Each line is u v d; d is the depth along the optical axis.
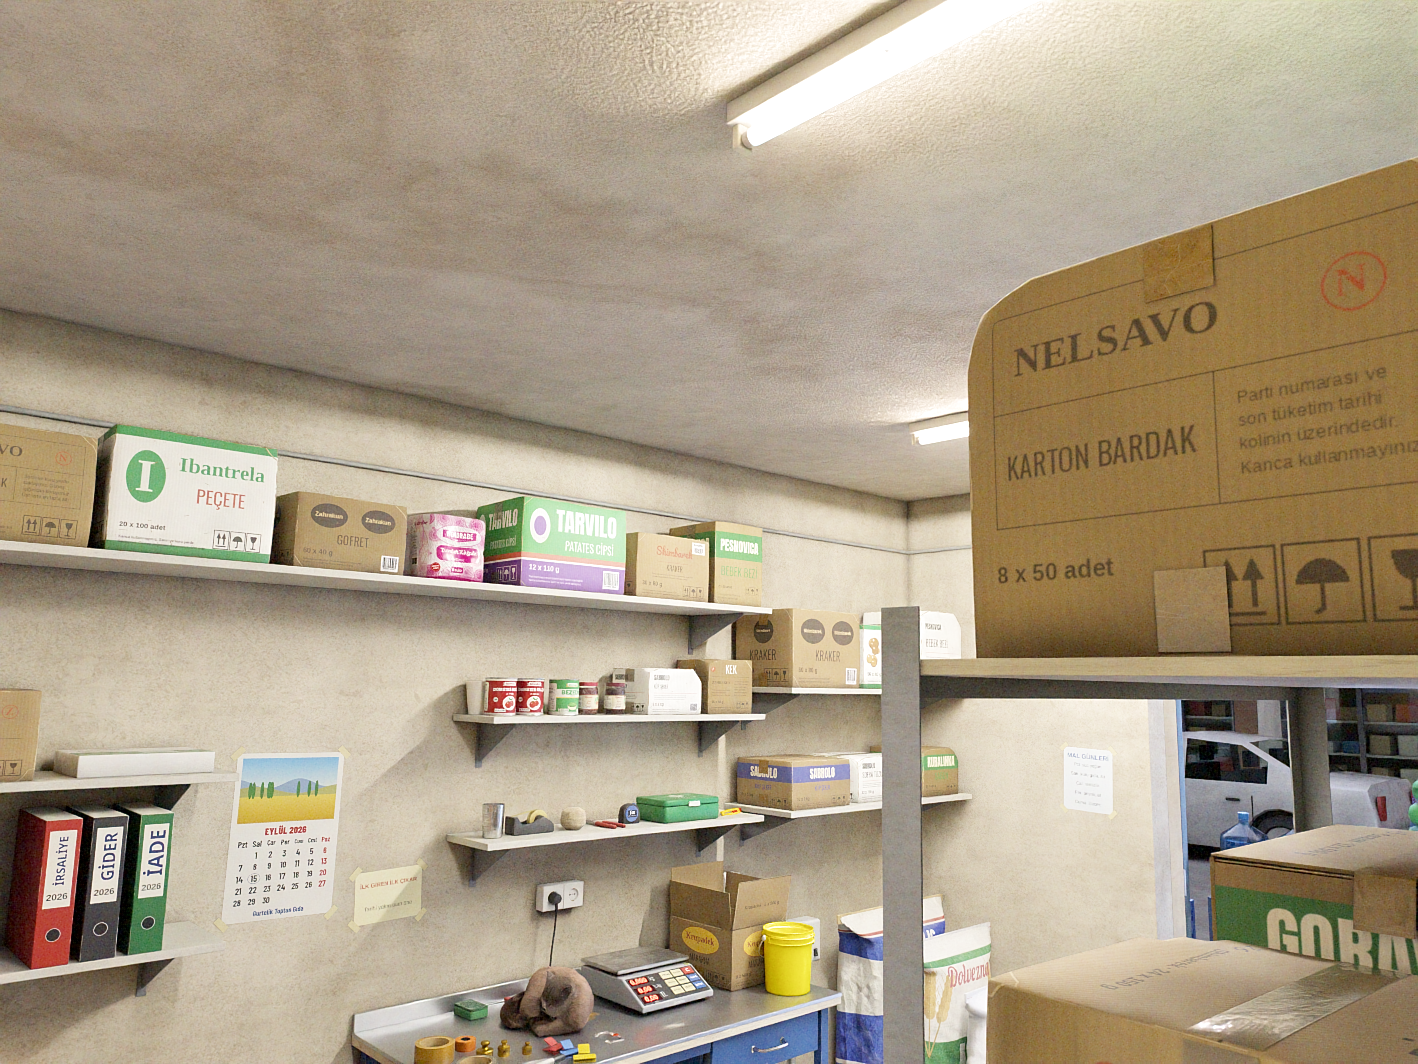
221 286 2.406
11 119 1.694
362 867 3.058
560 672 3.593
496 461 3.500
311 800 2.975
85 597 2.640
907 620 0.791
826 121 1.658
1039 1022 0.754
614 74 1.540
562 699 3.354
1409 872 0.943
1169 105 1.596
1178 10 1.374
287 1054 2.866
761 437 3.783
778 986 3.415
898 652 0.794
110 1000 2.593
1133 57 1.477
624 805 3.568
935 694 0.841
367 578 2.799
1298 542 0.646
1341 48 1.448
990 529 0.817
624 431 3.728
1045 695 0.956
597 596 3.313
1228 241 0.702
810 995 3.420
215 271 2.317
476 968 3.274
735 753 4.117
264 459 2.647
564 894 3.468
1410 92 1.551
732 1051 3.152
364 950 3.038
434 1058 2.728
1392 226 0.629
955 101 1.596
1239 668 0.615
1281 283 0.673
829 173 1.826
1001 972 4.403
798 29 1.427
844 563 4.683
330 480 3.103
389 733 3.153
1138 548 0.724
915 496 4.897
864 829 4.603
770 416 3.485
